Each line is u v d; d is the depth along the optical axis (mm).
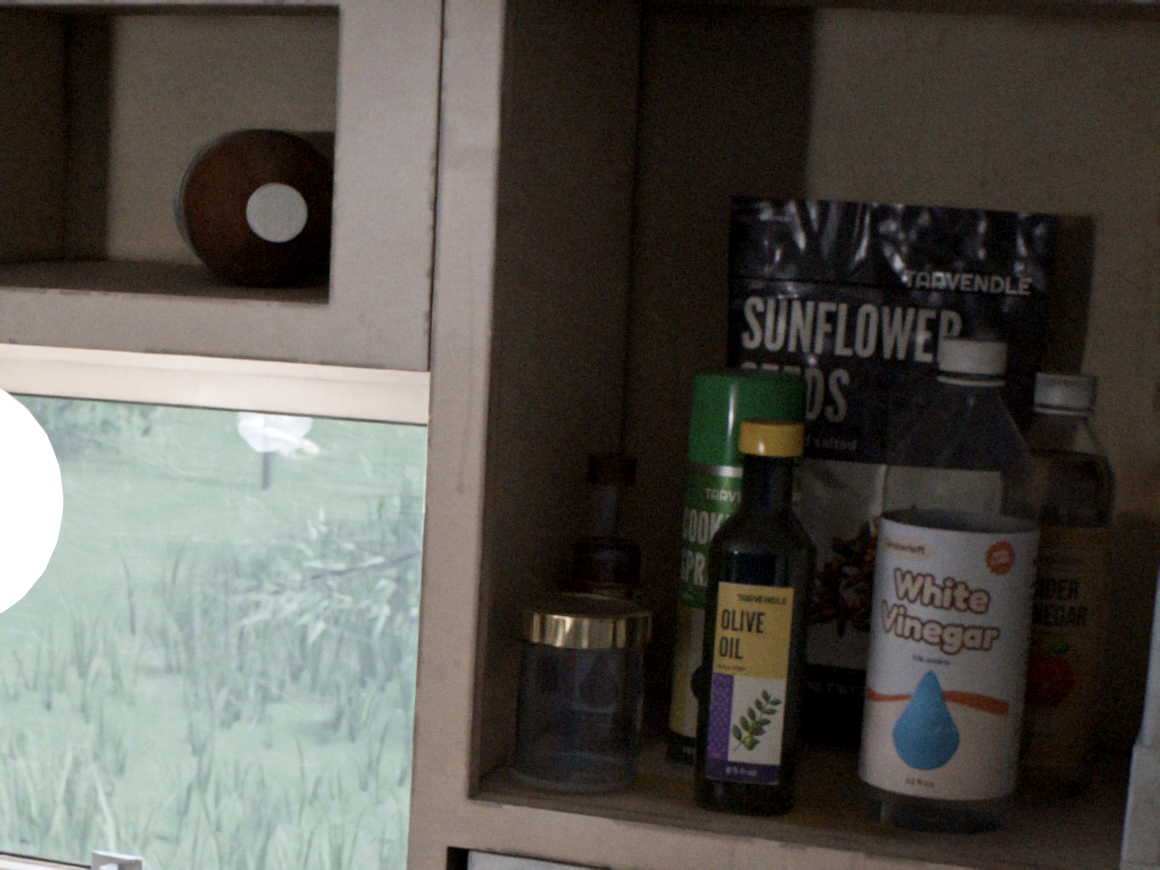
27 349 1869
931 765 1272
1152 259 1430
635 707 1387
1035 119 1444
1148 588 1466
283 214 1383
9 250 1662
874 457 1439
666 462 1580
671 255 1555
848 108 1491
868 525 1442
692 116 1533
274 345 1349
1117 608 1476
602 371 1535
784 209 1463
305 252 1441
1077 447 1469
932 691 1265
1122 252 1437
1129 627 1475
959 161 1468
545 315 1413
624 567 1439
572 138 1425
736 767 1319
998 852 1267
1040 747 1351
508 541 1396
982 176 1464
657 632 1603
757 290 1475
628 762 1371
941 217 1430
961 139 1465
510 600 1412
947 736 1266
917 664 1267
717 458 1371
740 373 1373
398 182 1302
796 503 1382
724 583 1305
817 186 1508
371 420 1798
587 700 1453
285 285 1490
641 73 1541
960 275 1431
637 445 1587
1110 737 1491
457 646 1336
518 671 1442
